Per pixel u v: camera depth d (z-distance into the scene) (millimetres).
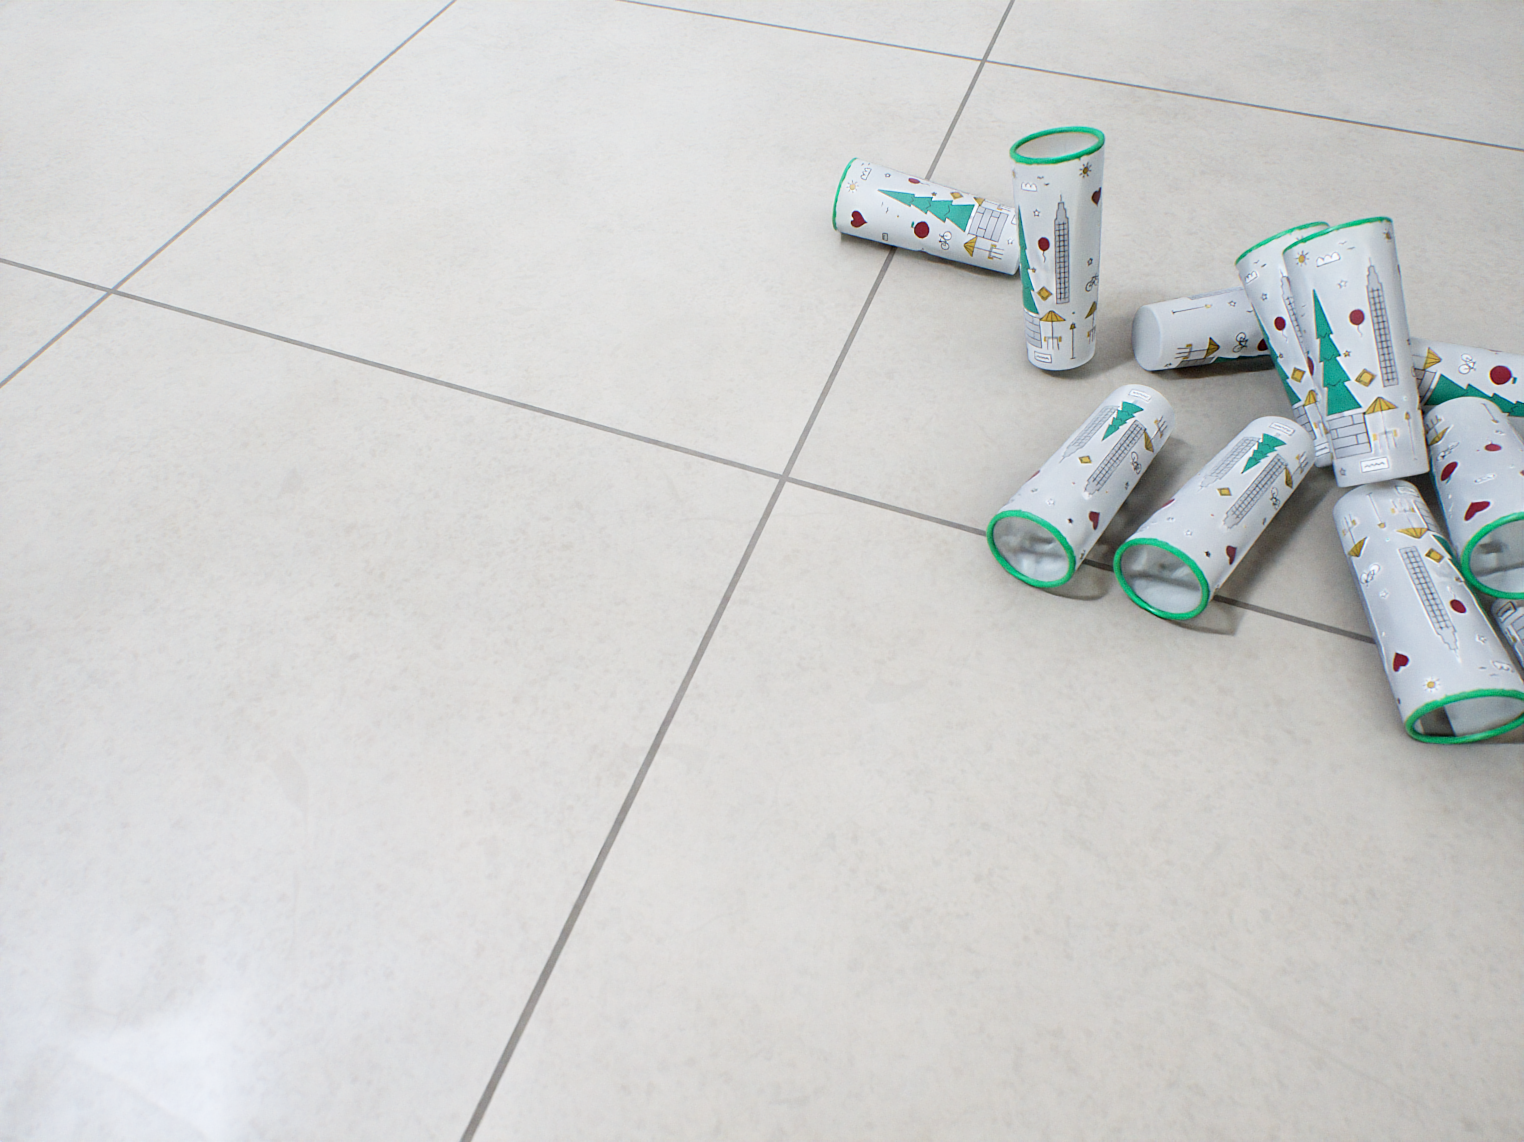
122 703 285
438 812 264
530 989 237
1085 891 248
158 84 494
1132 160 439
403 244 412
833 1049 228
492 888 251
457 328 380
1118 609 298
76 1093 225
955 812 261
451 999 236
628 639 295
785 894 249
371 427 349
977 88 478
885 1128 218
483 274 399
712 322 379
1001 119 461
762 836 258
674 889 250
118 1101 224
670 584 307
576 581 308
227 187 439
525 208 426
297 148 457
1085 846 255
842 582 306
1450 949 238
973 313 380
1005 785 265
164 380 366
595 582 308
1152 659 287
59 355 375
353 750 275
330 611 303
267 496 331
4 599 308
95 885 253
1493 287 383
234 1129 220
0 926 248
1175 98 469
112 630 300
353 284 397
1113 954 239
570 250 408
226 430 350
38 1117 222
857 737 274
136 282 400
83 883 254
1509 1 519
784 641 293
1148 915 244
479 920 246
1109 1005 232
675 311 384
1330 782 264
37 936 246
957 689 283
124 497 332
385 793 267
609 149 452
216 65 504
